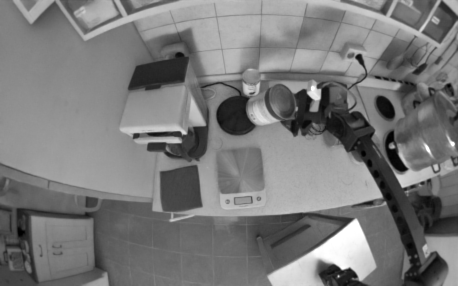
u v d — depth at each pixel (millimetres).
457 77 439
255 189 583
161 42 561
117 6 220
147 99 413
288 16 468
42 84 178
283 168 627
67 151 253
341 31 488
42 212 810
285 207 572
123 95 463
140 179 546
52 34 172
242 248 1269
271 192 597
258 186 586
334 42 544
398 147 487
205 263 1229
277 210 571
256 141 675
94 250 1250
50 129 208
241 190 585
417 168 422
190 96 468
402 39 425
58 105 227
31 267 384
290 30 522
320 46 575
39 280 382
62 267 708
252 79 657
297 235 1006
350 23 445
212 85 794
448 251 386
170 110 393
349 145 321
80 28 237
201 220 1383
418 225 155
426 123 336
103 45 342
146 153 602
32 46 132
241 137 685
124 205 1456
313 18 461
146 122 386
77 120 285
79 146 290
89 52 297
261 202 569
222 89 781
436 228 706
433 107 302
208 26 514
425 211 942
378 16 221
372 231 1174
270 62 685
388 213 1208
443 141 267
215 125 713
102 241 1299
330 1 225
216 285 1141
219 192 610
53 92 210
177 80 412
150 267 1211
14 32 78
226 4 436
